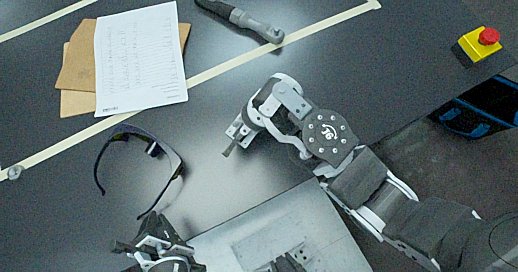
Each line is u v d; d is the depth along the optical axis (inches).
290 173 22.65
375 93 24.64
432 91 24.68
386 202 14.33
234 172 22.72
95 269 20.52
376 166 14.31
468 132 53.26
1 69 25.93
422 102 24.36
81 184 22.49
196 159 23.06
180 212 21.82
